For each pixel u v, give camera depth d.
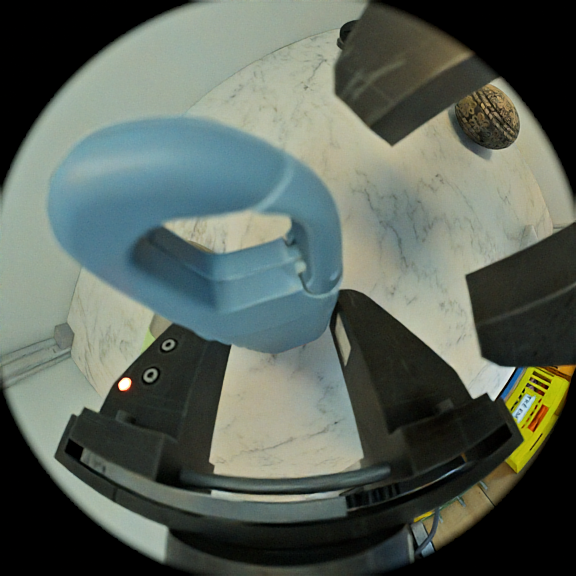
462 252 0.166
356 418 0.061
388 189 0.162
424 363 0.055
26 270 0.085
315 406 0.186
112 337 0.183
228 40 0.092
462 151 0.151
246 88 0.150
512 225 0.158
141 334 0.181
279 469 0.199
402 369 0.054
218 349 0.079
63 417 0.113
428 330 0.175
